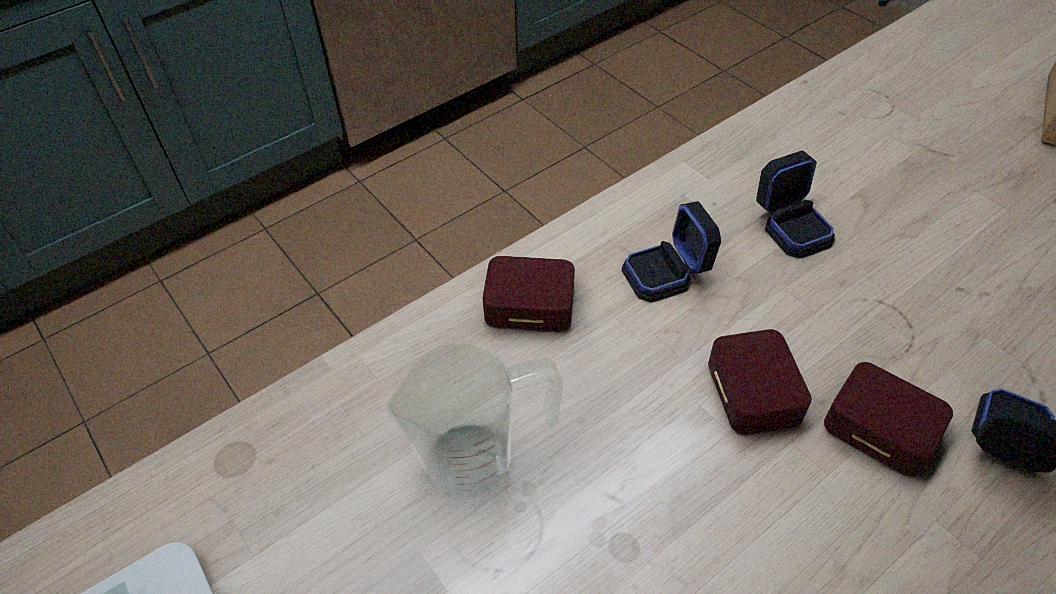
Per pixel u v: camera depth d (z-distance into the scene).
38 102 1.679
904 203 0.928
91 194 1.877
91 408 1.852
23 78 1.633
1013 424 0.662
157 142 1.893
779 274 0.863
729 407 0.740
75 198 1.859
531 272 0.824
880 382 0.729
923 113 1.031
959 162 0.970
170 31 1.762
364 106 2.199
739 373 0.739
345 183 2.322
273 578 0.665
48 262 1.905
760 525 0.684
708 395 0.768
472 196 2.274
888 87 1.068
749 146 0.998
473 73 2.379
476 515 0.696
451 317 0.837
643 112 2.498
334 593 0.656
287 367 1.912
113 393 1.877
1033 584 0.647
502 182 2.308
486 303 0.802
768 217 0.919
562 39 2.644
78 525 0.699
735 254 0.883
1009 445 0.685
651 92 2.562
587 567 0.665
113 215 1.940
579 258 0.885
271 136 2.093
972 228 0.900
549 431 0.747
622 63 2.666
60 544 0.688
